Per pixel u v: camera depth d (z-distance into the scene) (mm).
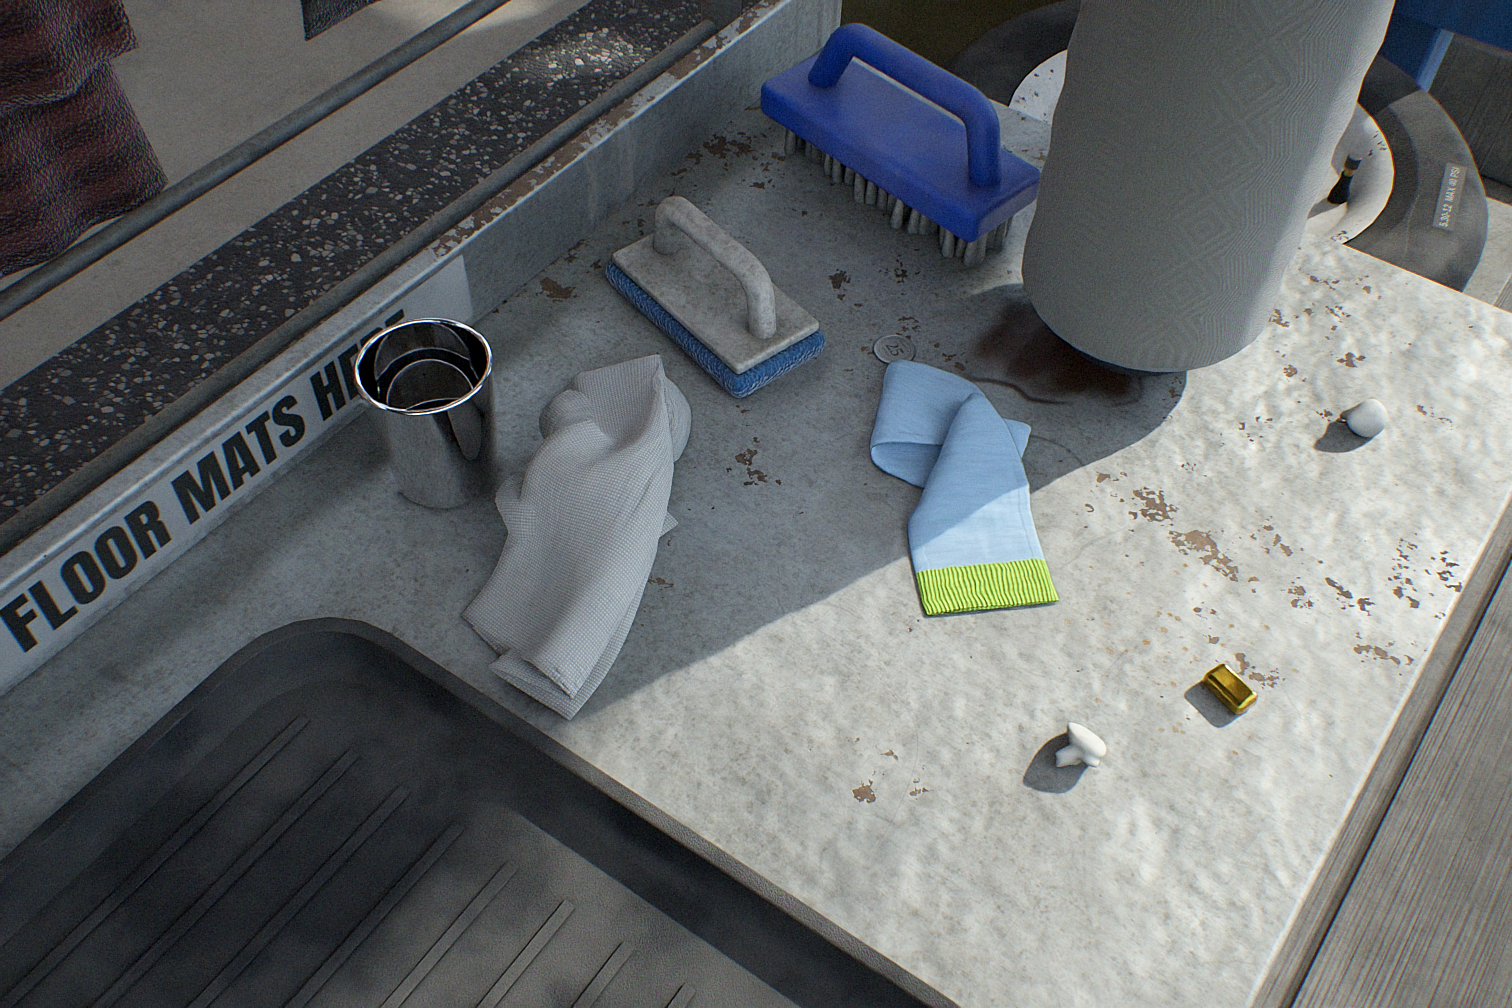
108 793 608
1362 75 655
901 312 836
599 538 653
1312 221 1188
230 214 2114
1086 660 683
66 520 649
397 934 585
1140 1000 578
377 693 657
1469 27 1348
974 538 724
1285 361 816
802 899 603
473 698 637
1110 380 803
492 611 685
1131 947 592
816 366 806
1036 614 699
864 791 636
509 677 661
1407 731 1583
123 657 673
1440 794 1534
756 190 906
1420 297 853
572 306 834
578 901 595
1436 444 777
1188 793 638
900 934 594
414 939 583
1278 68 619
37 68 840
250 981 571
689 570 712
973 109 804
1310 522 740
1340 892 1460
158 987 569
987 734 656
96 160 973
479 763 635
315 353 721
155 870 600
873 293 846
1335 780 644
